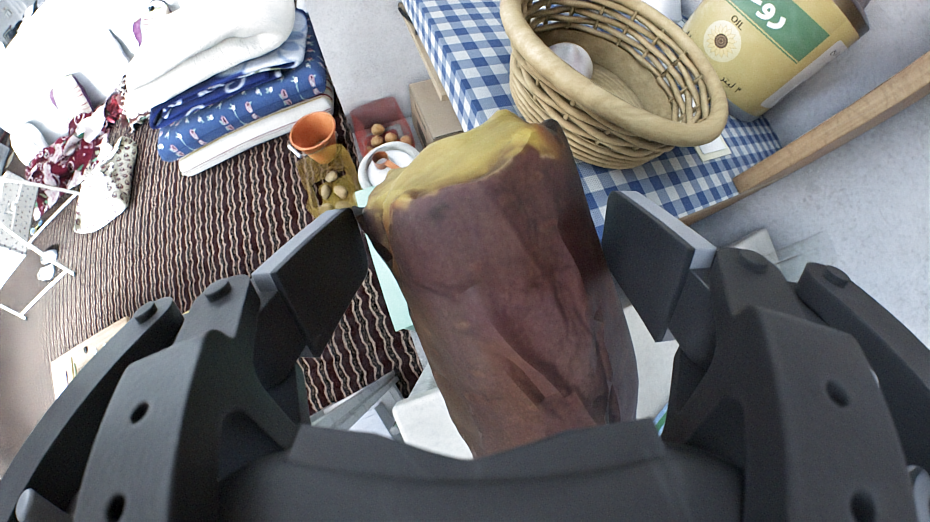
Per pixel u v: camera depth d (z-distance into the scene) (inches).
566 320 2.39
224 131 34.77
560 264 2.38
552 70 4.82
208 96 29.00
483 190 2.08
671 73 7.13
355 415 18.43
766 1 5.09
